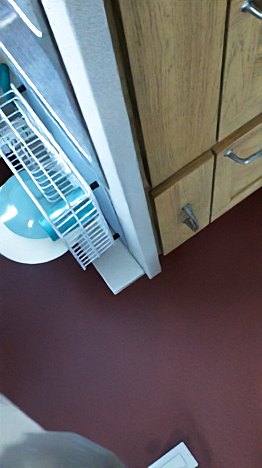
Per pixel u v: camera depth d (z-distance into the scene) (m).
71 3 0.527
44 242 1.492
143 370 1.637
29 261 1.487
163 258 1.722
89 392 1.634
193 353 1.637
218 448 1.561
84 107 0.772
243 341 1.633
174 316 1.671
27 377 1.663
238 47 0.844
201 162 1.156
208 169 1.199
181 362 1.633
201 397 1.602
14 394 1.653
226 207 1.534
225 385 1.605
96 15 0.561
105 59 0.628
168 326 1.665
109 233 1.428
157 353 1.646
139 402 1.614
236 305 1.663
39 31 0.727
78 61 0.623
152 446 1.578
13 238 1.493
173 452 1.564
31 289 1.734
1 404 0.105
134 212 1.070
